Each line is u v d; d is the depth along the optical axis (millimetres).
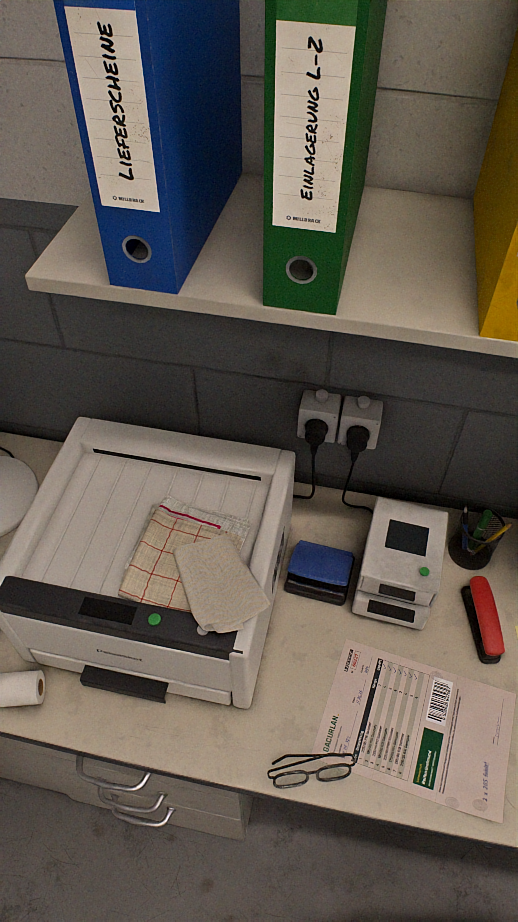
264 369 1137
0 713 1021
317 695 1049
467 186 817
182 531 1004
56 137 878
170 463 1095
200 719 1022
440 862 1523
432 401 1114
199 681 970
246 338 1091
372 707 1037
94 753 986
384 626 1129
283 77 497
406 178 826
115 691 1005
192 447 1097
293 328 1054
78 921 1436
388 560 1065
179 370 1182
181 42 560
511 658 1093
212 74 661
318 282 638
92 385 1263
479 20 675
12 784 1622
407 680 1066
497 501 1283
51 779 1381
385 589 1046
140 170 583
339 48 473
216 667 910
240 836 1446
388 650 1100
